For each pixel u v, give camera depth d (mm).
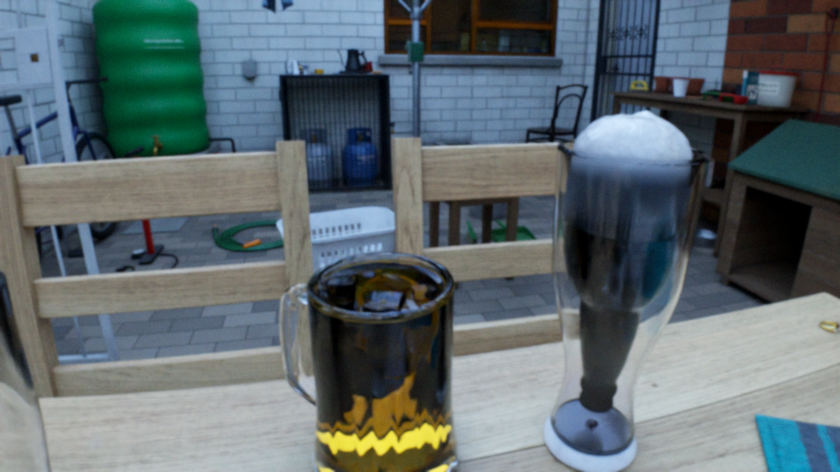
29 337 522
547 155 658
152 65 2980
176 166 549
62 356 1459
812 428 328
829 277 1634
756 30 2632
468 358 445
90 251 1375
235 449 329
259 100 3933
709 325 497
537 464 320
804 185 1702
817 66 2273
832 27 2124
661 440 337
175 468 307
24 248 512
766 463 304
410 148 605
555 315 709
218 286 582
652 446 332
